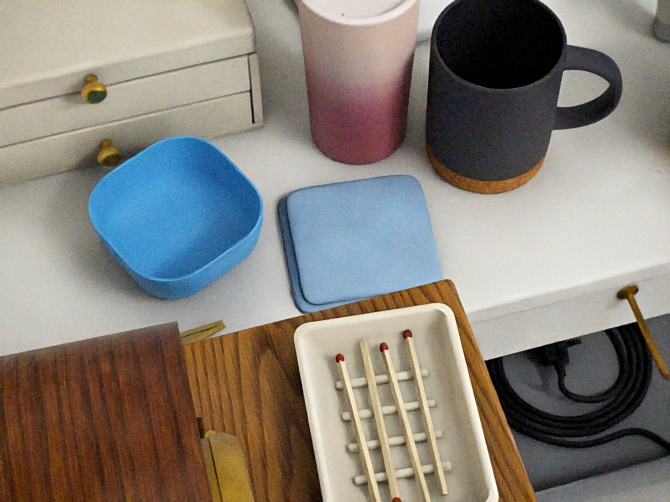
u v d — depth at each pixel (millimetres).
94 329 980
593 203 1029
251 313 986
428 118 1013
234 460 590
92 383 572
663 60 1094
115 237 1006
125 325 982
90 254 1011
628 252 1007
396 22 922
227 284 997
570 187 1036
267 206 1030
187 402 566
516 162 1003
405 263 990
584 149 1053
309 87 1003
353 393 791
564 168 1044
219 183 1020
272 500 766
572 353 1580
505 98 940
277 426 788
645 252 1007
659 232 1016
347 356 802
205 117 1036
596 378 1564
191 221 1018
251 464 776
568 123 1020
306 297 981
